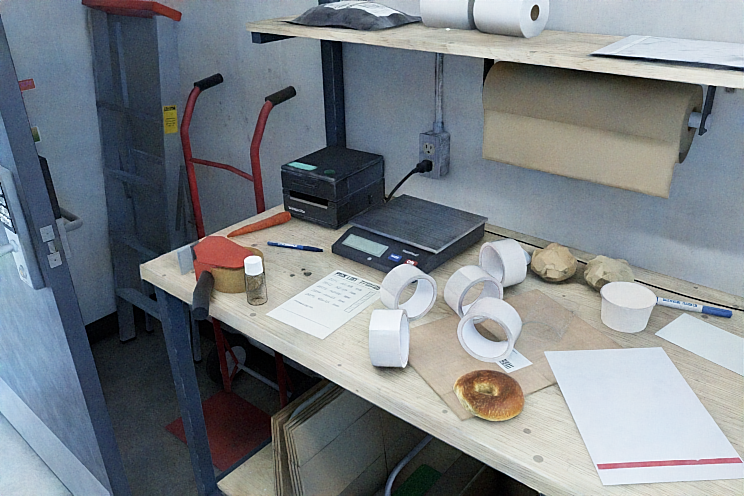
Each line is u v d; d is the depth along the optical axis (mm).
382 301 1148
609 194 1302
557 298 1209
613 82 1050
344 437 1501
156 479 1994
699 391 960
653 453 845
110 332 2711
